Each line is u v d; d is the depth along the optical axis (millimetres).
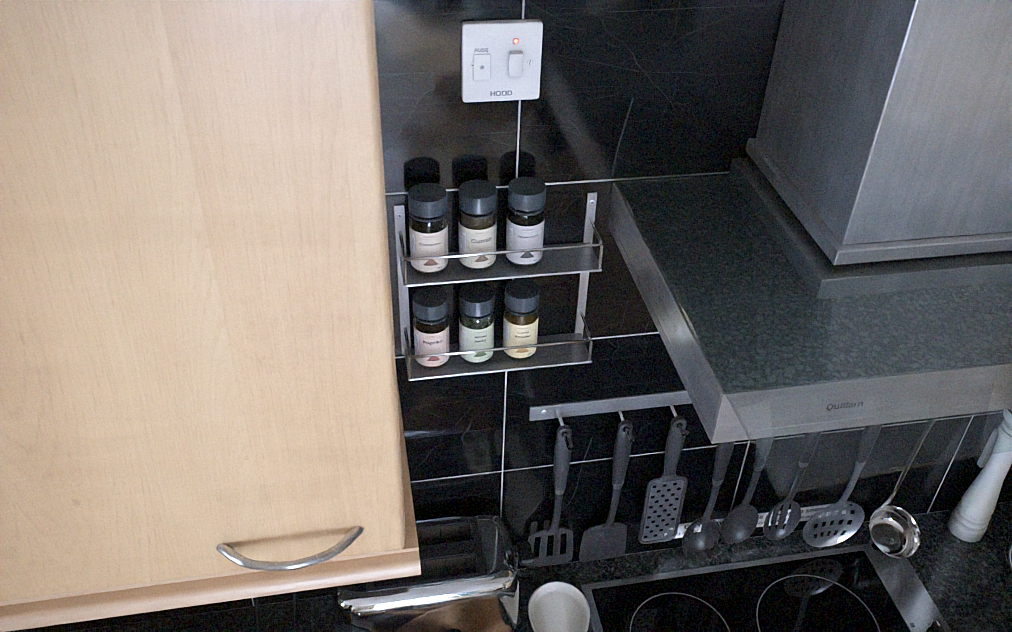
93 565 901
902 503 1657
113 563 904
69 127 630
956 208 936
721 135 1106
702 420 888
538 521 1491
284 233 714
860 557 1606
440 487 1396
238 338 767
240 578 955
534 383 1300
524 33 971
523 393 1308
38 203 660
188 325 749
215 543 915
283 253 724
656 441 1426
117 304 724
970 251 963
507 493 1434
